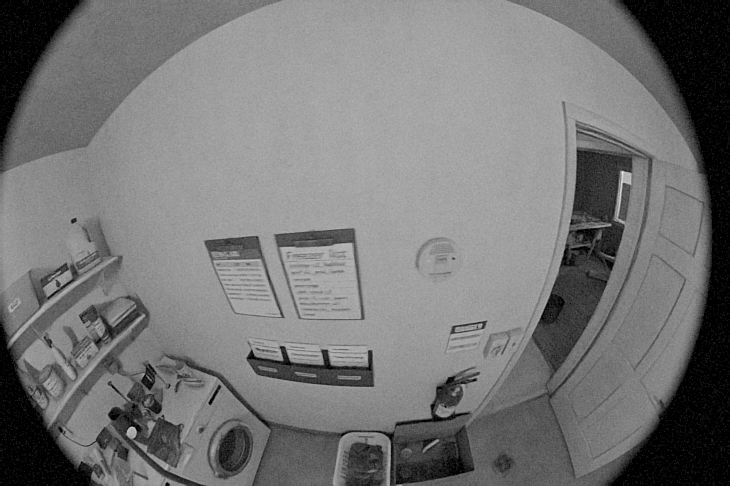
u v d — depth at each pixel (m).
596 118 0.293
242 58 0.392
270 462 0.928
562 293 2.095
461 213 0.499
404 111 0.425
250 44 0.375
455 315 0.619
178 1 0.158
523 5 0.209
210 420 0.709
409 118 0.430
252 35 0.363
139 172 0.545
